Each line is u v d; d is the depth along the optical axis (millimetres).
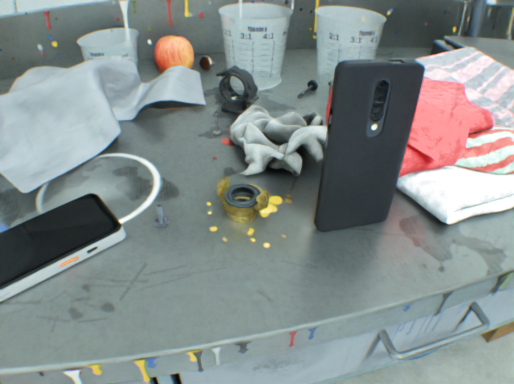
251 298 317
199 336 287
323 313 306
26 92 449
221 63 731
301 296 320
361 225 387
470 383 950
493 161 390
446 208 377
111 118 478
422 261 351
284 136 471
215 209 402
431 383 958
